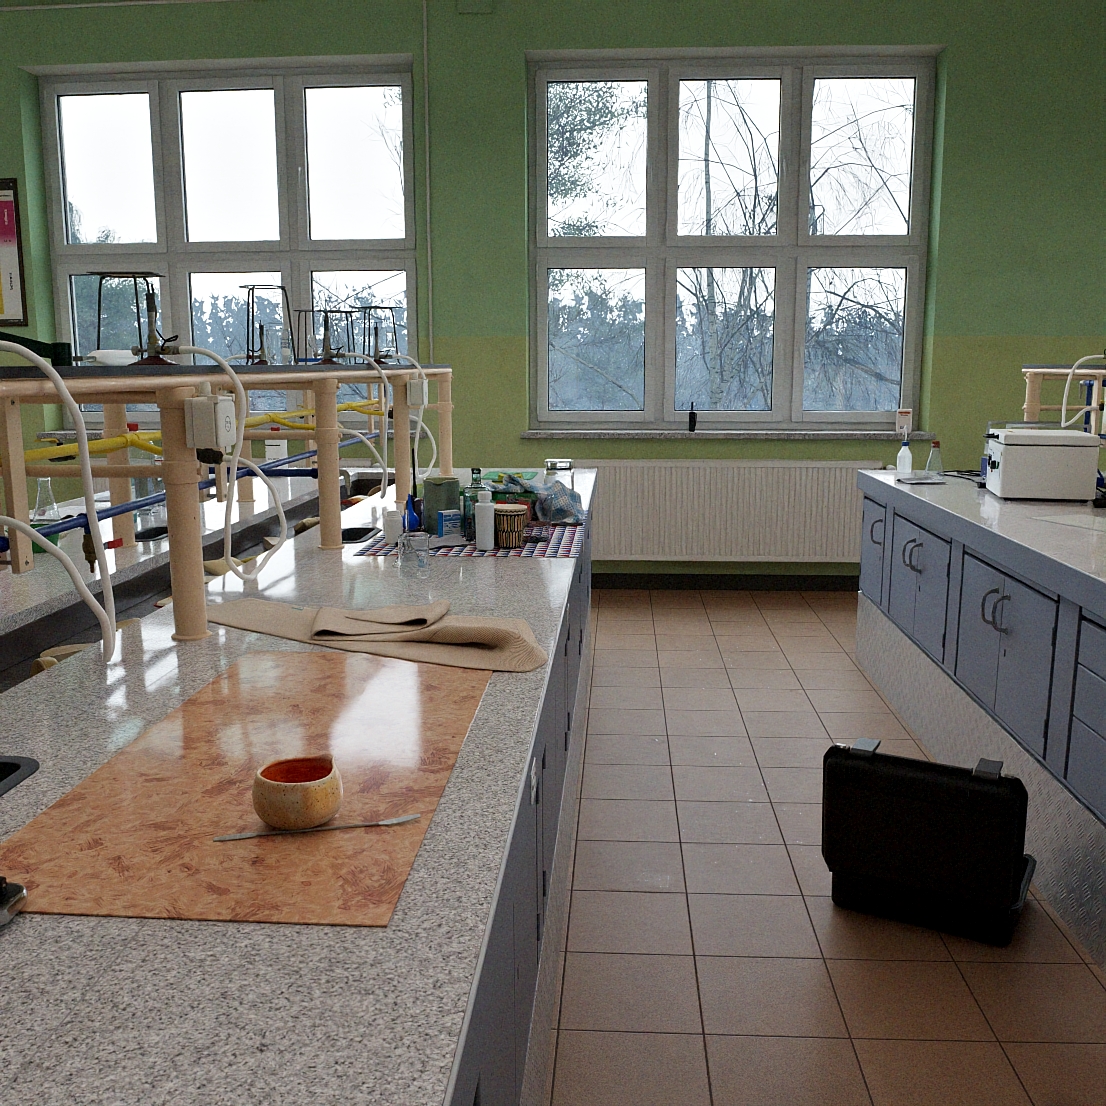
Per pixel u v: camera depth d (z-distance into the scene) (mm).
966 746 3356
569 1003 2280
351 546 2826
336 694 1547
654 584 6485
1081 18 5767
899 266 6269
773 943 2515
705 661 4920
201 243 6485
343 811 1141
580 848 3020
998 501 3722
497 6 5948
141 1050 741
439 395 4581
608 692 4460
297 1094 697
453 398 6364
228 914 924
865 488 4683
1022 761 2884
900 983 2345
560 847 2497
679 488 6253
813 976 2376
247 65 6228
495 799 1179
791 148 6195
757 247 6309
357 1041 754
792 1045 2132
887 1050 2112
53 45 6133
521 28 5962
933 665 3724
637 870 2886
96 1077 712
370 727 1406
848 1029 2182
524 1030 1550
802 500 6221
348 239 6428
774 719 4113
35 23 6117
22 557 1796
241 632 1918
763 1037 2159
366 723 1422
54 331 6645
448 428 4603
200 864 1018
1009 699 2988
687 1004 2275
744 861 2935
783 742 3862
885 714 4164
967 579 3366
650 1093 1992
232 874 998
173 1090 700
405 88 6247
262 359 3581
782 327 6362
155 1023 773
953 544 3512
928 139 6138
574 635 3175
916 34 5838
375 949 874
